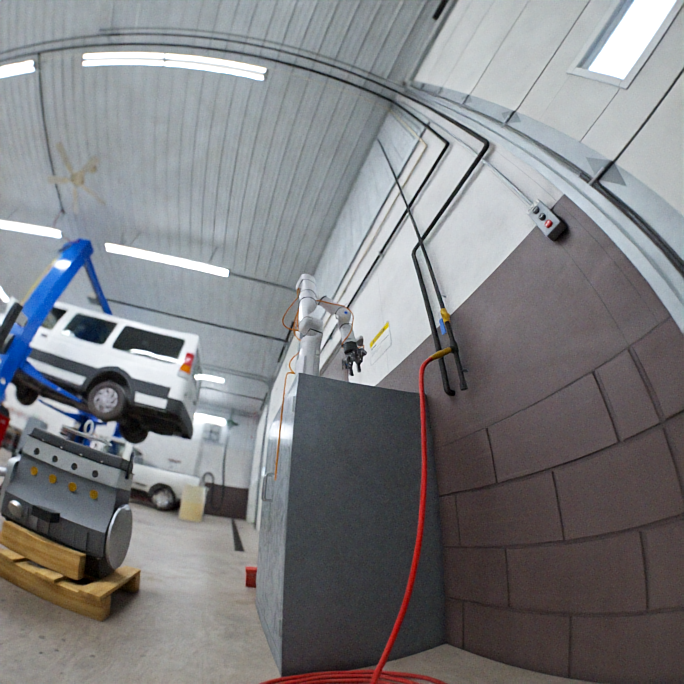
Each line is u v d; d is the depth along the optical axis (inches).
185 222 165.64
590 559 13.91
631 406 15.78
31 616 9.24
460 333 42.47
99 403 139.64
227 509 357.01
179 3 57.72
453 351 40.30
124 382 166.96
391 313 68.64
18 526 19.12
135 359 165.97
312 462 33.97
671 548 7.75
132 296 223.24
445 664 17.48
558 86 22.28
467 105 44.79
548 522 19.81
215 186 146.57
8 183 105.11
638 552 10.21
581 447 19.56
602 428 18.03
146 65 80.19
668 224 12.28
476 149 44.43
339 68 92.25
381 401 43.35
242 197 153.77
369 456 37.22
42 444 29.66
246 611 35.14
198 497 232.77
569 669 8.48
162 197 147.92
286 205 160.55
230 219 166.77
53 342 141.47
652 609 6.21
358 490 33.76
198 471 373.24
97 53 63.79
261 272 206.15
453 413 39.65
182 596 35.34
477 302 39.91
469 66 44.35
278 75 97.28
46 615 11.17
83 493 29.60
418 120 71.20
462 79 47.23
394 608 25.05
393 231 74.87
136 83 86.66
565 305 25.00
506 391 31.11
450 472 36.29
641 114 12.34
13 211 125.57
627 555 10.97
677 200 11.08
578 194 23.30
